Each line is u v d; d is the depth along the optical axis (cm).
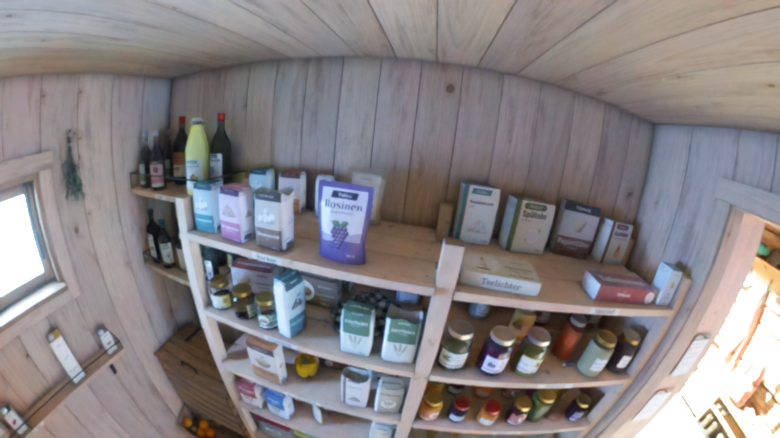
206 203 62.8
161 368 101.6
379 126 84.8
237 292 70.7
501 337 60.9
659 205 63.3
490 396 83.9
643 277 67.5
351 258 60.1
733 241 32.7
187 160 74.7
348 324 64.8
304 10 42.8
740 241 36.5
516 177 82.0
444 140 82.7
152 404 89.2
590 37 32.5
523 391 85.1
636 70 35.7
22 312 27.4
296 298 68.8
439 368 66.0
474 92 76.2
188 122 96.1
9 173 23.7
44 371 32.2
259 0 36.1
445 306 57.0
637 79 39.4
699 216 44.0
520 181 82.1
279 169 95.4
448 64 74.7
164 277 108.8
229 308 76.7
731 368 90.9
